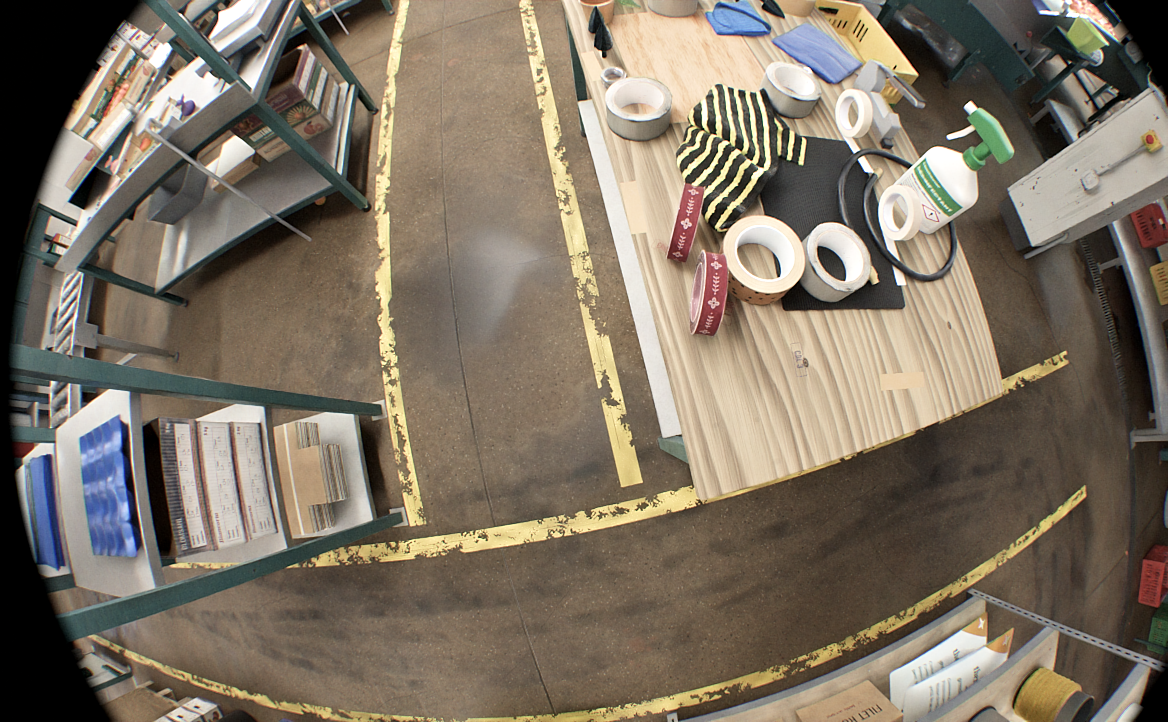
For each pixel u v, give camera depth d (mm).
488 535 1292
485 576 1274
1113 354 1379
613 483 1317
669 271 522
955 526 1281
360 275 1416
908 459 1320
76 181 554
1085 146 814
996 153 334
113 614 227
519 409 1348
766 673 1219
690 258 525
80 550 340
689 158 519
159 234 1492
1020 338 1385
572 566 1281
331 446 1140
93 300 1452
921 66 1609
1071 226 1047
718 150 505
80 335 730
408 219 1445
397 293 1404
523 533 1294
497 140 1490
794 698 1111
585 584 1272
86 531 349
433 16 1639
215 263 1444
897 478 1312
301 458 1061
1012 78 1360
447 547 1285
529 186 1457
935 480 1308
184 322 1404
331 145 1234
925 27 1684
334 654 1212
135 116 698
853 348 509
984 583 1240
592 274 1408
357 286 1410
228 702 1125
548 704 1206
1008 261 1437
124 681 1037
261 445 769
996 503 1288
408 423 1341
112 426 363
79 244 591
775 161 517
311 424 1161
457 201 1452
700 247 527
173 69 1748
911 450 1325
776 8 582
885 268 520
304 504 1042
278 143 1165
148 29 323
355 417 1213
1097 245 1479
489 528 1296
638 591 1269
